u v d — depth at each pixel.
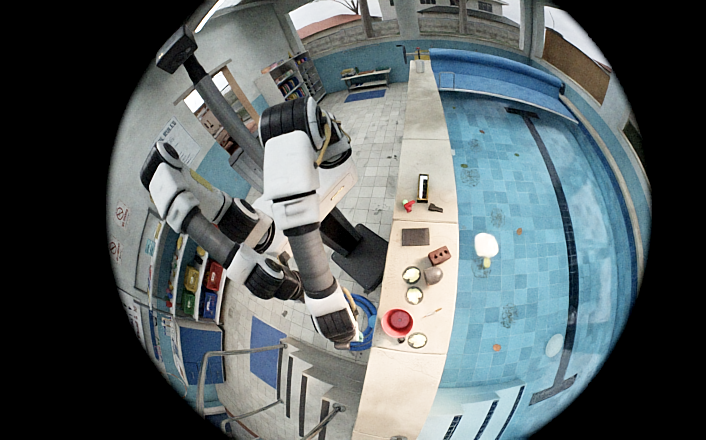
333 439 0.286
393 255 0.684
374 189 1.919
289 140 0.181
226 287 1.670
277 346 0.993
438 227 0.700
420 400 0.355
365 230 1.428
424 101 1.201
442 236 0.678
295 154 0.179
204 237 0.166
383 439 0.233
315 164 0.208
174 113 0.768
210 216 0.260
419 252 0.668
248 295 1.567
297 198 0.181
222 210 0.307
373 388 0.418
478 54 1.346
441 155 0.884
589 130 0.768
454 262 0.617
